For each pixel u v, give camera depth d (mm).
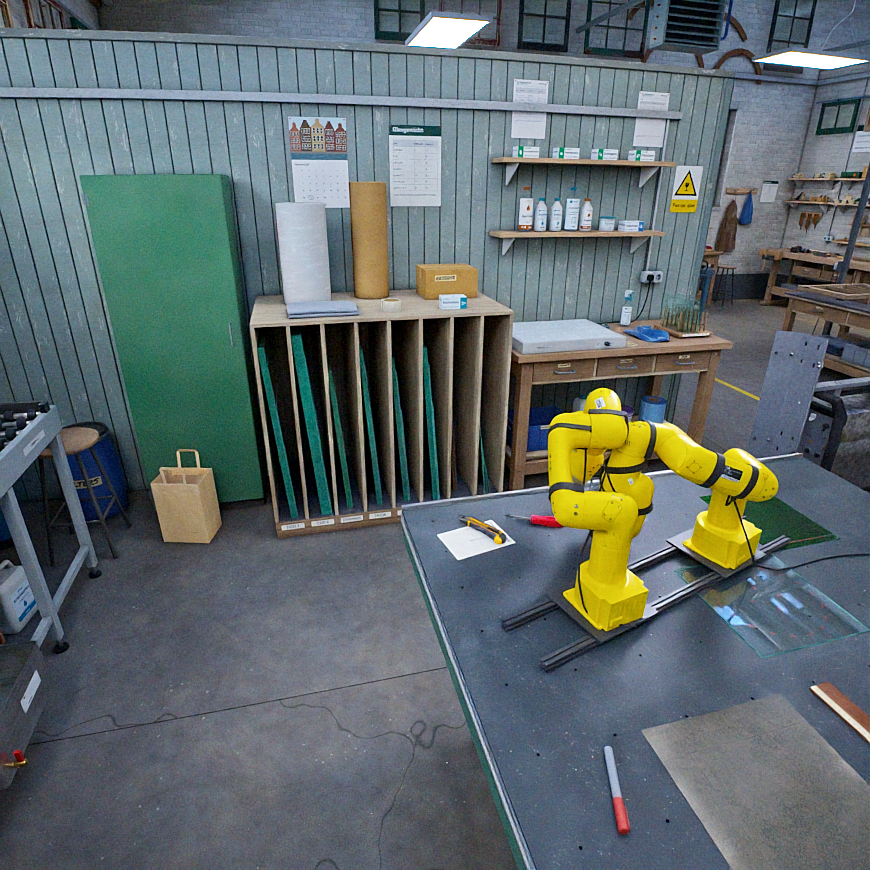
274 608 2481
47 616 2148
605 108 3197
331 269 3203
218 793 1710
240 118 2796
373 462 2986
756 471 1213
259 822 1631
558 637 1197
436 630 1330
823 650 1158
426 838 1596
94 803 1669
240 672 2149
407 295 3166
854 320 5137
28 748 1831
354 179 3044
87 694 2039
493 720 1008
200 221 2564
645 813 853
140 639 2298
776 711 1021
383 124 2972
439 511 1662
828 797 869
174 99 2686
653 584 1359
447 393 2918
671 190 3525
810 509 1677
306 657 2223
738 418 4562
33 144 2619
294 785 1738
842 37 8116
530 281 3534
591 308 3717
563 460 1185
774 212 9014
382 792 1721
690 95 3313
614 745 962
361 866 1525
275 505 2891
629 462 1292
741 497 1234
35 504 3263
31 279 2842
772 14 7733
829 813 846
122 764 1790
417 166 3095
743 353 6373
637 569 1394
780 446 2716
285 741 1880
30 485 3255
